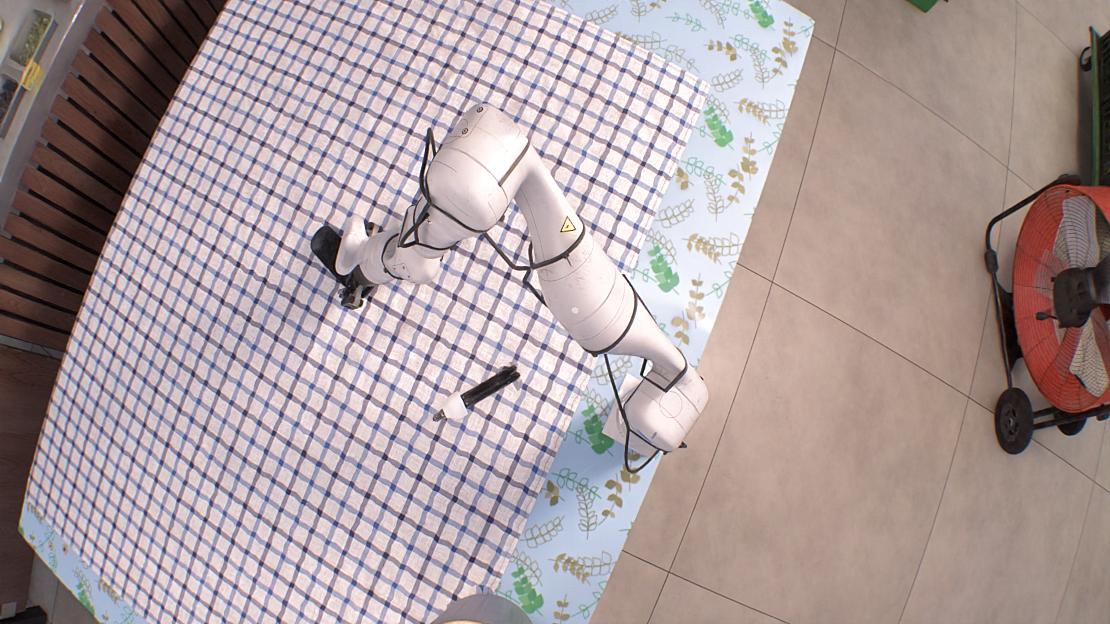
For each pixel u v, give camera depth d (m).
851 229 2.102
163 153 1.343
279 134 1.340
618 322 0.813
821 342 2.050
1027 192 2.119
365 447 1.246
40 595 1.944
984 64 2.199
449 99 1.342
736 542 1.968
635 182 1.311
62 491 1.235
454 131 0.699
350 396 1.260
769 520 1.975
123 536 1.221
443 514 1.227
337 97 1.349
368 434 1.250
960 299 2.062
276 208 1.316
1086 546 1.909
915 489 1.974
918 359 2.036
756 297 2.073
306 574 1.212
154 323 1.287
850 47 2.201
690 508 1.986
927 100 2.172
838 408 2.019
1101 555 1.898
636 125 1.328
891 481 1.981
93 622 1.934
